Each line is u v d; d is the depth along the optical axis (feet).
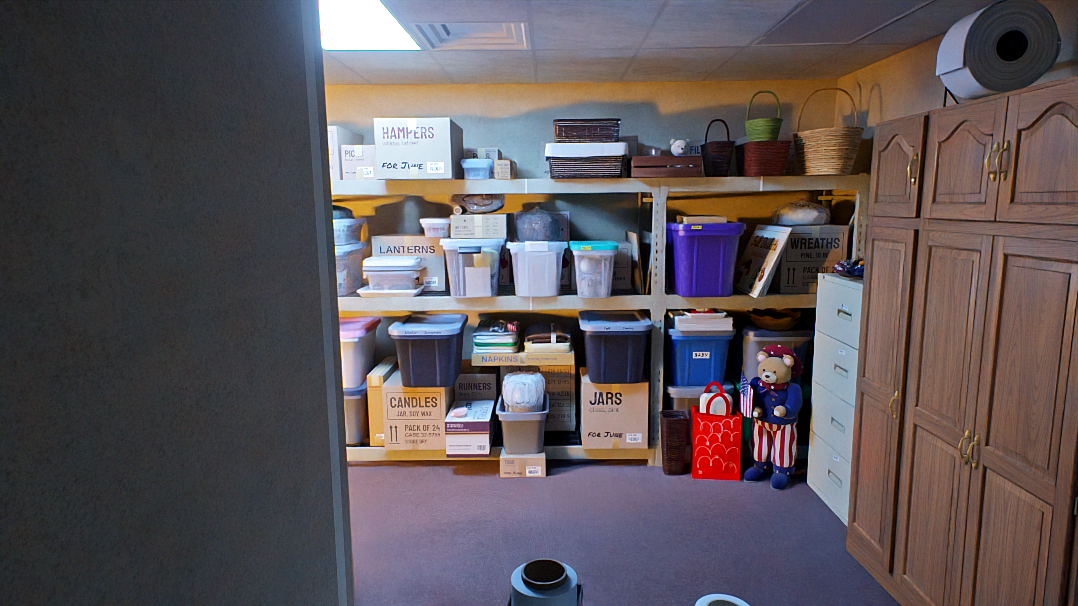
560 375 15.523
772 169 13.432
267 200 3.969
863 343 10.394
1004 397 7.239
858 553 10.821
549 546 11.384
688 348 14.446
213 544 3.323
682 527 12.008
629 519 12.317
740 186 13.785
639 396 14.365
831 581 10.323
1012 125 7.093
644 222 16.384
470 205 14.068
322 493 4.883
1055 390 6.531
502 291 16.554
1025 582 6.982
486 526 12.100
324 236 4.958
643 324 13.759
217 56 3.400
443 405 14.435
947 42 8.787
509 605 4.749
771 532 11.819
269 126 4.010
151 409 2.815
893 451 9.535
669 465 14.195
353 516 12.548
